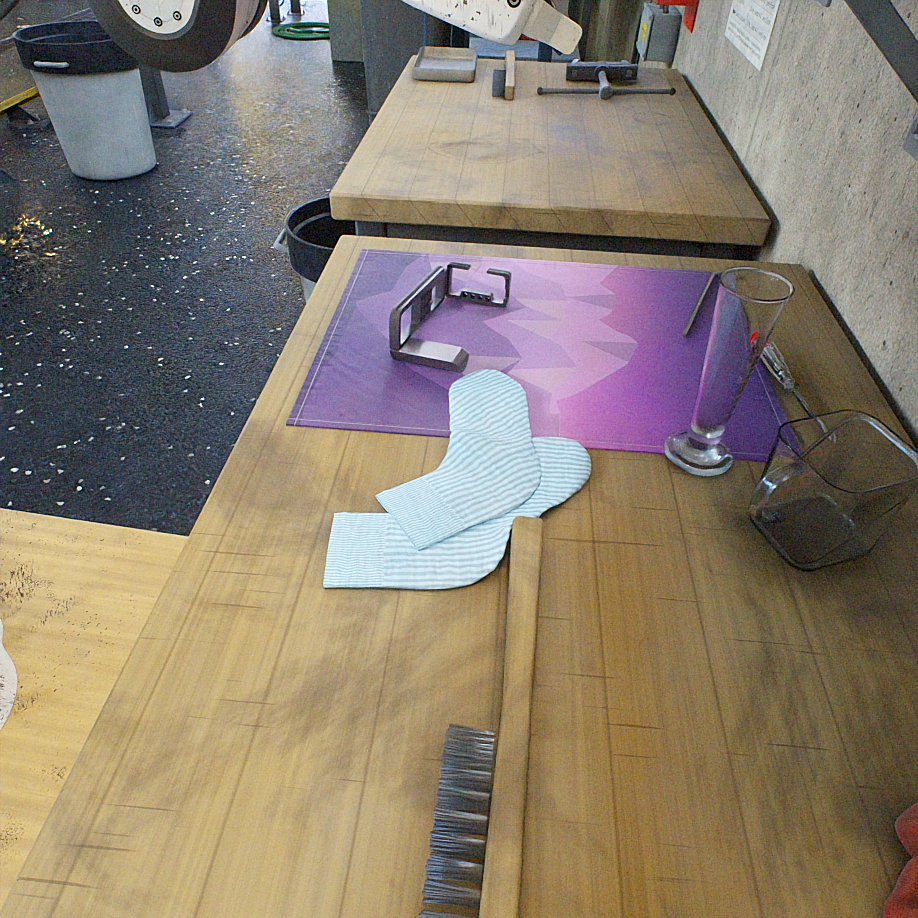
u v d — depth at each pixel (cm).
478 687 41.4
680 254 103.1
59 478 178.6
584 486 54.6
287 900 32.8
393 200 97.8
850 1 57.7
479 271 80.9
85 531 67.2
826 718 40.5
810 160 88.1
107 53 296.1
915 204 64.5
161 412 200.0
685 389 64.4
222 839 34.7
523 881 33.7
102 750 37.9
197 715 39.5
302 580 46.9
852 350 70.7
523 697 38.0
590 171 107.3
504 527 48.9
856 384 66.2
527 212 97.3
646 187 102.9
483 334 70.6
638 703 40.9
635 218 96.6
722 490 54.7
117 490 176.0
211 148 367.4
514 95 138.3
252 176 339.2
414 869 34.0
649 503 53.4
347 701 40.4
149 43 42.5
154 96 388.8
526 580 44.0
